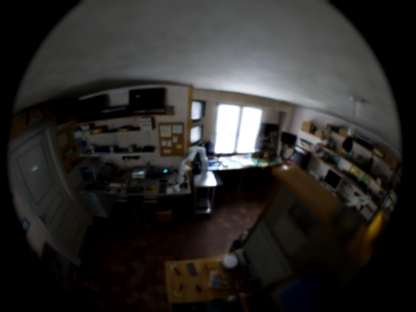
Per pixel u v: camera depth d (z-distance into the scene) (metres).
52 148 0.786
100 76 0.613
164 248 1.545
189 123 1.935
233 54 0.471
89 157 1.749
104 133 1.476
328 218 0.227
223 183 3.322
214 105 2.624
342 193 1.296
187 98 1.774
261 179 3.292
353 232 0.101
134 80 1.089
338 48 0.094
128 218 1.953
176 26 0.239
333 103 0.720
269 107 2.528
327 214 0.244
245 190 3.083
